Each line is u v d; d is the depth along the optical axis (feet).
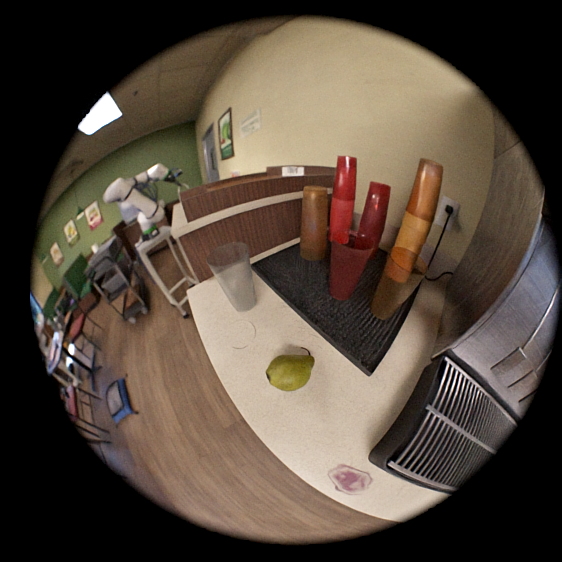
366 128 1.191
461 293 0.732
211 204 1.147
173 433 1.578
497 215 0.321
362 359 0.834
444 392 0.400
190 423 1.971
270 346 0.939
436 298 1.171
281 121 1.980
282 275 1.396
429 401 0.506
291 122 1.869
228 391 0.695
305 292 1.257
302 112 1.589
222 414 2.359
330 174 1.960
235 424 2.221
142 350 3.131
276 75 1.122
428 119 0.548
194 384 2.800
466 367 0.442
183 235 1.110
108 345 2.697
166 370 2.892
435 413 0.336
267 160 2.942
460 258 1.112
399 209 1.551
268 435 0.517
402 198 1.441
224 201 1.216
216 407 2.465
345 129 1.394
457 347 0.501
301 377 0.640
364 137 1.303
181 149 6.360
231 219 1.369
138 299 4.098
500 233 0.296
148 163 5.175
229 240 1.480
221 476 1.034
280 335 1.001
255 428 0.543
